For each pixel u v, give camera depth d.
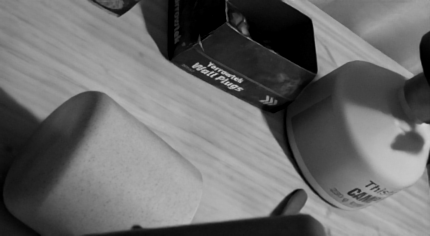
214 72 0.682
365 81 0.715
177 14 0.687
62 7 0.621
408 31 0.925
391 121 0.698
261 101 0.716
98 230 0.482
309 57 0.726
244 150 0.688
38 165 0.482
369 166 0.695
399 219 0.796
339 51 0.857
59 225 0.480
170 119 0.646
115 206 0.480
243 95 0.708
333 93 0.711
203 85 0.690
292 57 0.749
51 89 0.579
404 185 0.716
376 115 0.698
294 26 0.754
